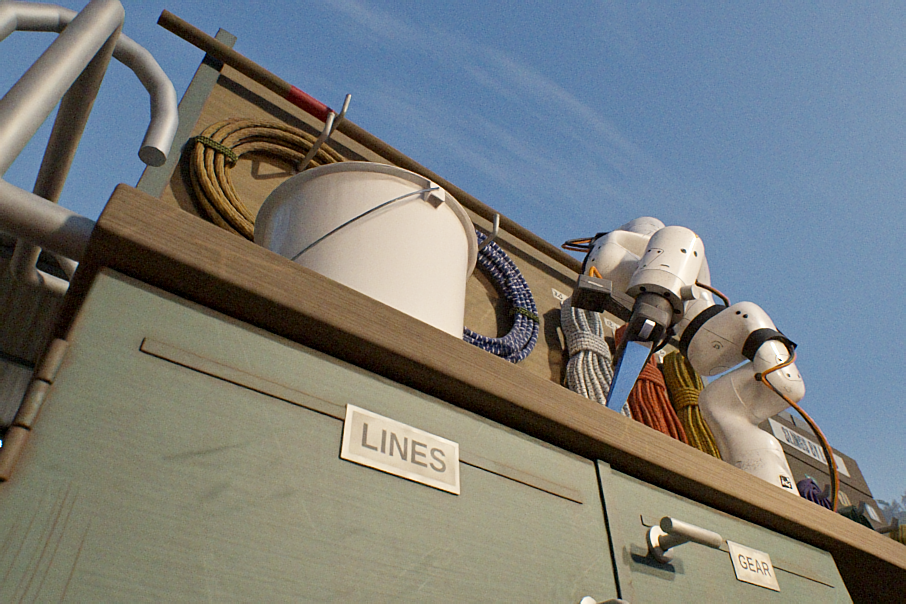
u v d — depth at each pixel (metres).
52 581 0.239
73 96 0.519
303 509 0.324
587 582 0.424
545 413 0.464
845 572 0.771
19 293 3.044
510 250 1.539
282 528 0.311
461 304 0.663
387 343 0.398
